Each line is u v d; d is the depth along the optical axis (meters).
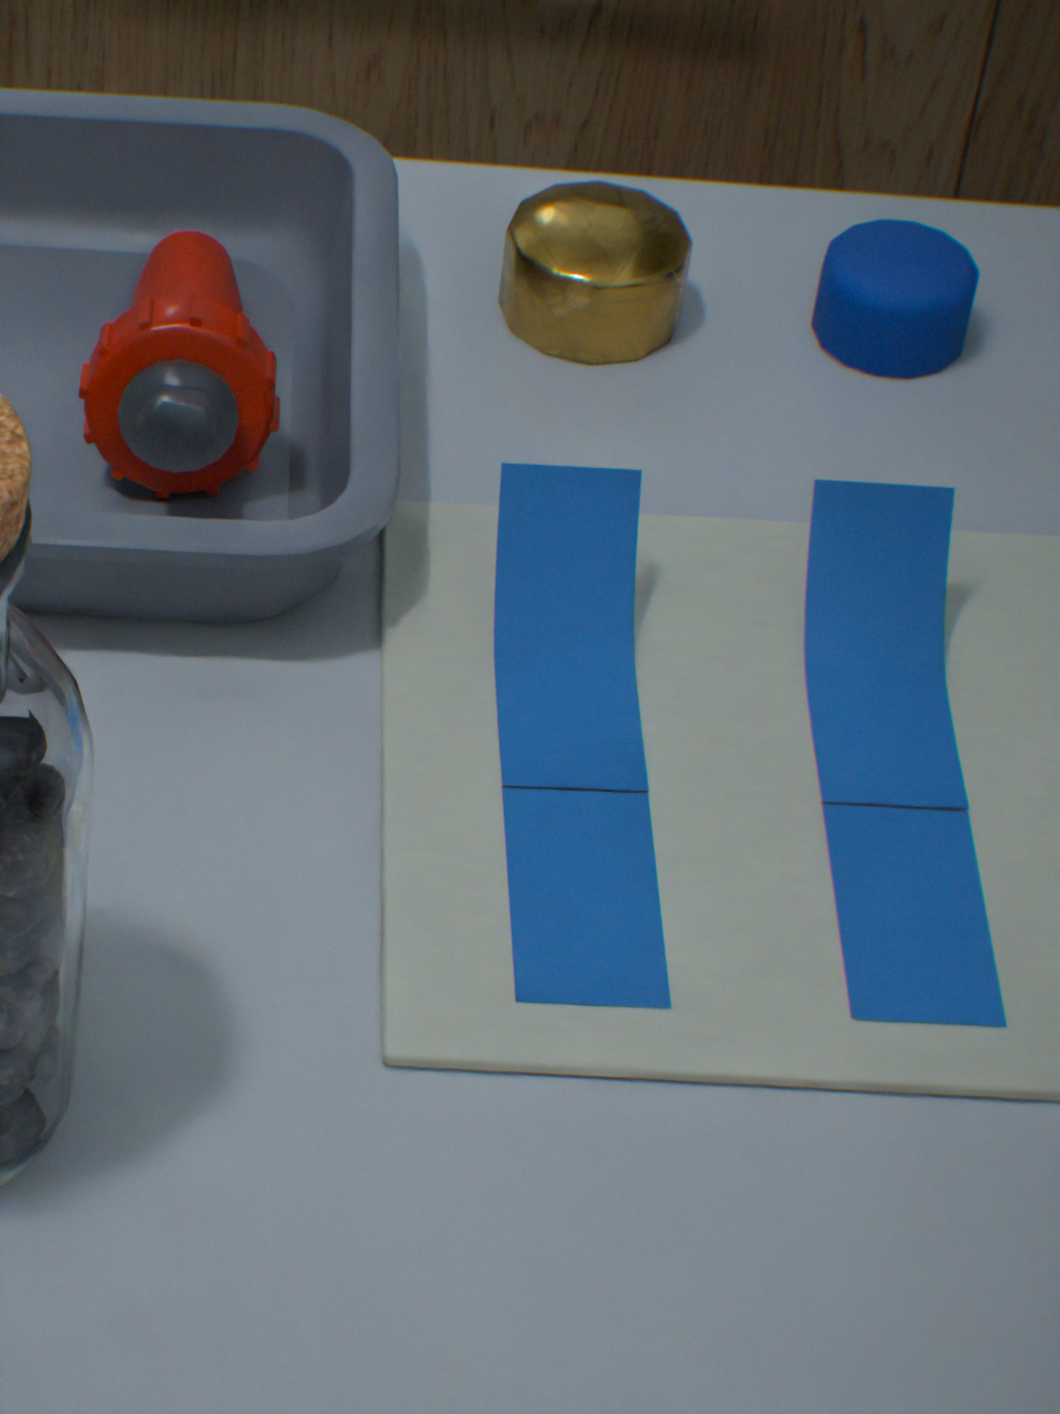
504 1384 0.504
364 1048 0.550
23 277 0.694
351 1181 0.530
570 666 0.614
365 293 0.652
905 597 0.619
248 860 0.580
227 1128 0.537
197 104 0.697
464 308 0.698
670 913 0.571
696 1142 0.539
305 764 0.598
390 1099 0.543
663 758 0.599
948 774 0.598
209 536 0.597
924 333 0.680
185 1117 0.538
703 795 0.592
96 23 1.562
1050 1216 0.532
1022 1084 0.547
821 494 0.616
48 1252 0.518
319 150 0.692
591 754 0.597
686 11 1.539
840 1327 0.514
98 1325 0.508
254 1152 0.534
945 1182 0.536
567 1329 0.511
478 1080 0.547
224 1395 0.500
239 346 0.625
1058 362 0.694
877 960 0.565
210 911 0.571
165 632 0.622
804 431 0.674
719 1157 0.537
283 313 0.689
